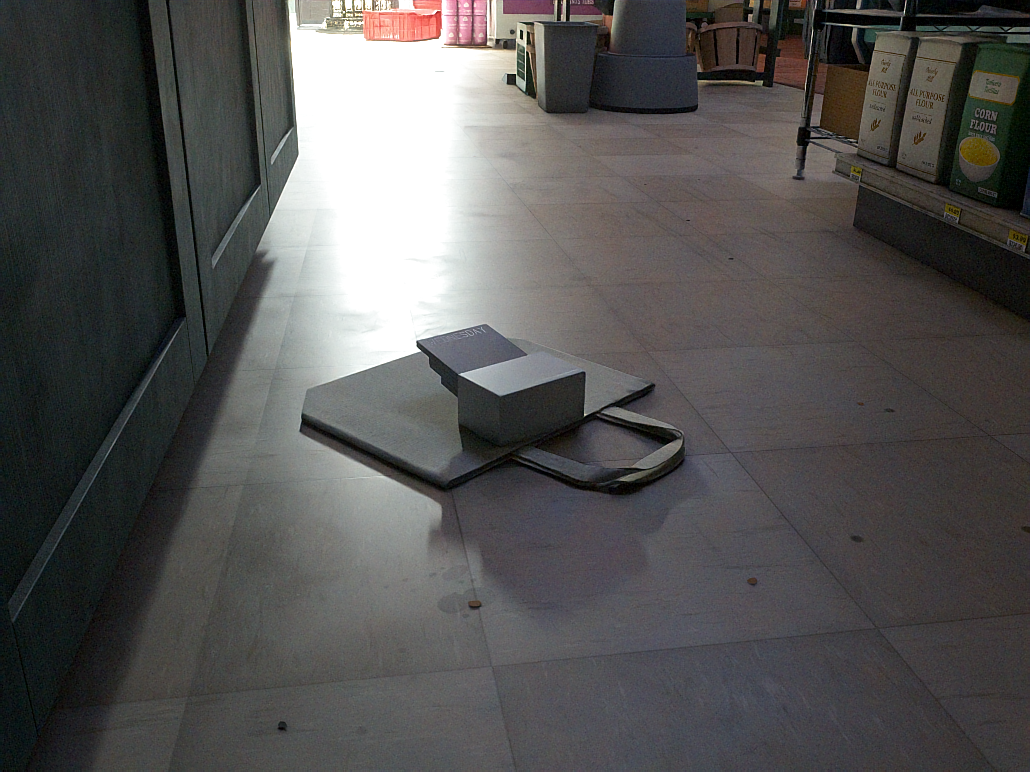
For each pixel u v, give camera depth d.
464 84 4.492
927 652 0.728
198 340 0.910
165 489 0.940
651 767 0.618
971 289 1.595
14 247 0.491
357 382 1.170
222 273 1.055
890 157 1.781
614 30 3.648
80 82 0.608
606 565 0.830
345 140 2.929
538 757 0.624
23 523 0.491
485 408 1.016
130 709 0.660
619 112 3.635
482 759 0.622
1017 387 1.210
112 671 0.695
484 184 2.341
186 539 0.858
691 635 0.743
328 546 0.851
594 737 0.642
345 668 0.702
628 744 0.636
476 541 0.862
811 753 0.631
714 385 1.201
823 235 1.919
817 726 0.654
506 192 2.258
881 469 1.001
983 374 1.248
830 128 2.336
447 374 1.077
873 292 1.571
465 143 2.910
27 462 0.499
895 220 1.813
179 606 0.767
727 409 1.135
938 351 1.324
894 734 0.648
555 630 0.746
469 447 1.013
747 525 0.894
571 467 0.973
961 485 0.971
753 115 3.611
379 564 0.826
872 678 0.700
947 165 1.628
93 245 0.623
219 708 0.662
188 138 0.896
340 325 1.386
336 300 1.492
